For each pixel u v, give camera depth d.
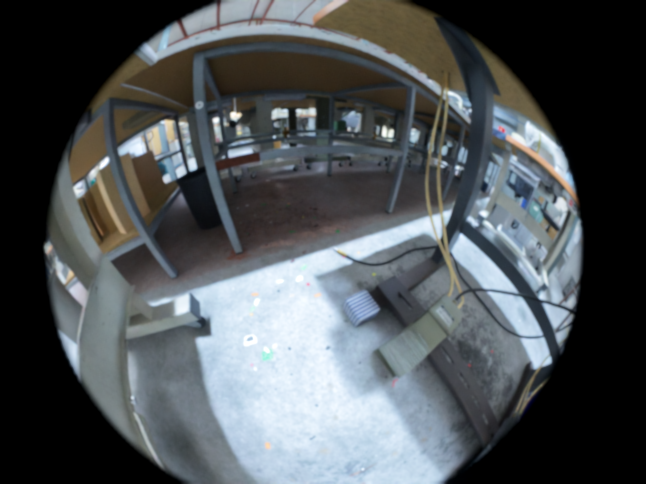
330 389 0.278
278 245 0.641
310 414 0.231
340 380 0.294
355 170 1.512
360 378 0.294
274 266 0.559
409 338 0.244
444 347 0.263
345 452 0.147
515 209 0.570
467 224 0.358
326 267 0.557
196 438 0.118
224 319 0.401
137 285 0.440
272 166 1.300
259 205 0.907
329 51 0.224
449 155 1.793
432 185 1.410
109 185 0.209
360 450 0.146
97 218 0.297
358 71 0.382
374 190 1.104
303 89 0.740
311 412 0.235
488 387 0.153
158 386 0.194
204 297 0.449
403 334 0.252
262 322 0.405
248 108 1.277
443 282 0.489
